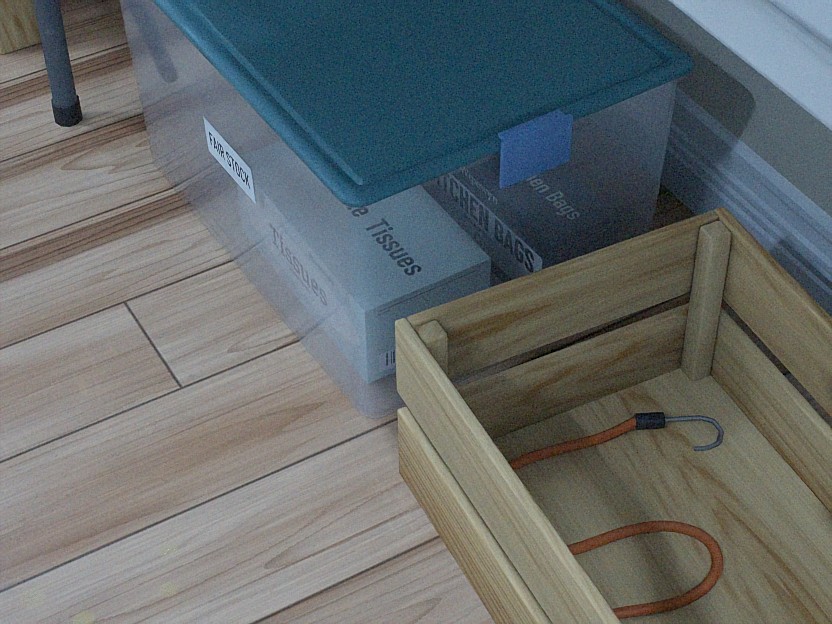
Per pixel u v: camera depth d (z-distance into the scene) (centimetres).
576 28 126.5
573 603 100.7
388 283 129.2
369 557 120.6
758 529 120.9
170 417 130.7
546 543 101.6
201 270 143.0
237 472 126.6
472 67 123.0
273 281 135.4
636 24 126.8
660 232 121.6
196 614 117.2
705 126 142.3
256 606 117.6
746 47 45.0
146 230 146.9
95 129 157.4
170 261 143.9
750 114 137.2
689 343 129.6
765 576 117.8
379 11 128.4
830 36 41.3
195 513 123.7
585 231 132.2
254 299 140.3
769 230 138.5
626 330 127.1
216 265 143.5
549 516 122.0
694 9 46.5
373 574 119.5
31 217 148.3
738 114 138.7
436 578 119.2
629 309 125.1
